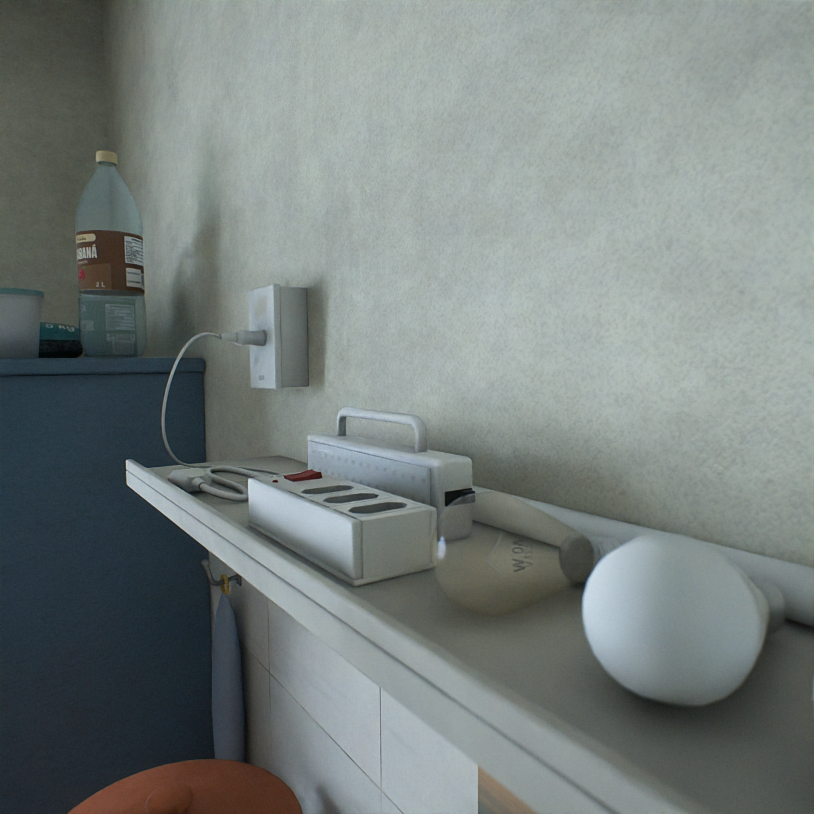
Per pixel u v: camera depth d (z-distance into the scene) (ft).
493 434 1.581
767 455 1.032
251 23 2.761
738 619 0.661
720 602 0.659
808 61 0.956
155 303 4.455
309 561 1.258
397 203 1.887
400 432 1.931
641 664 0.673
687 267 1.132
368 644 0.898
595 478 1.324
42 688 3.196
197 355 3.667
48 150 5.410
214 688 3.188
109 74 5.450
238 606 3.268
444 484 1.363
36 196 5.379
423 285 1.798
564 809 0.600
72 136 5.505
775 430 1.020
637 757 0.630
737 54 1.042
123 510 3.365
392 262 1.925
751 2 1.020
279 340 2.361
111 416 3.307
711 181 1.089
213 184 3.287
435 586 1.112
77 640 3.275
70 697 3.271
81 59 5.511
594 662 0.828
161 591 3.499
